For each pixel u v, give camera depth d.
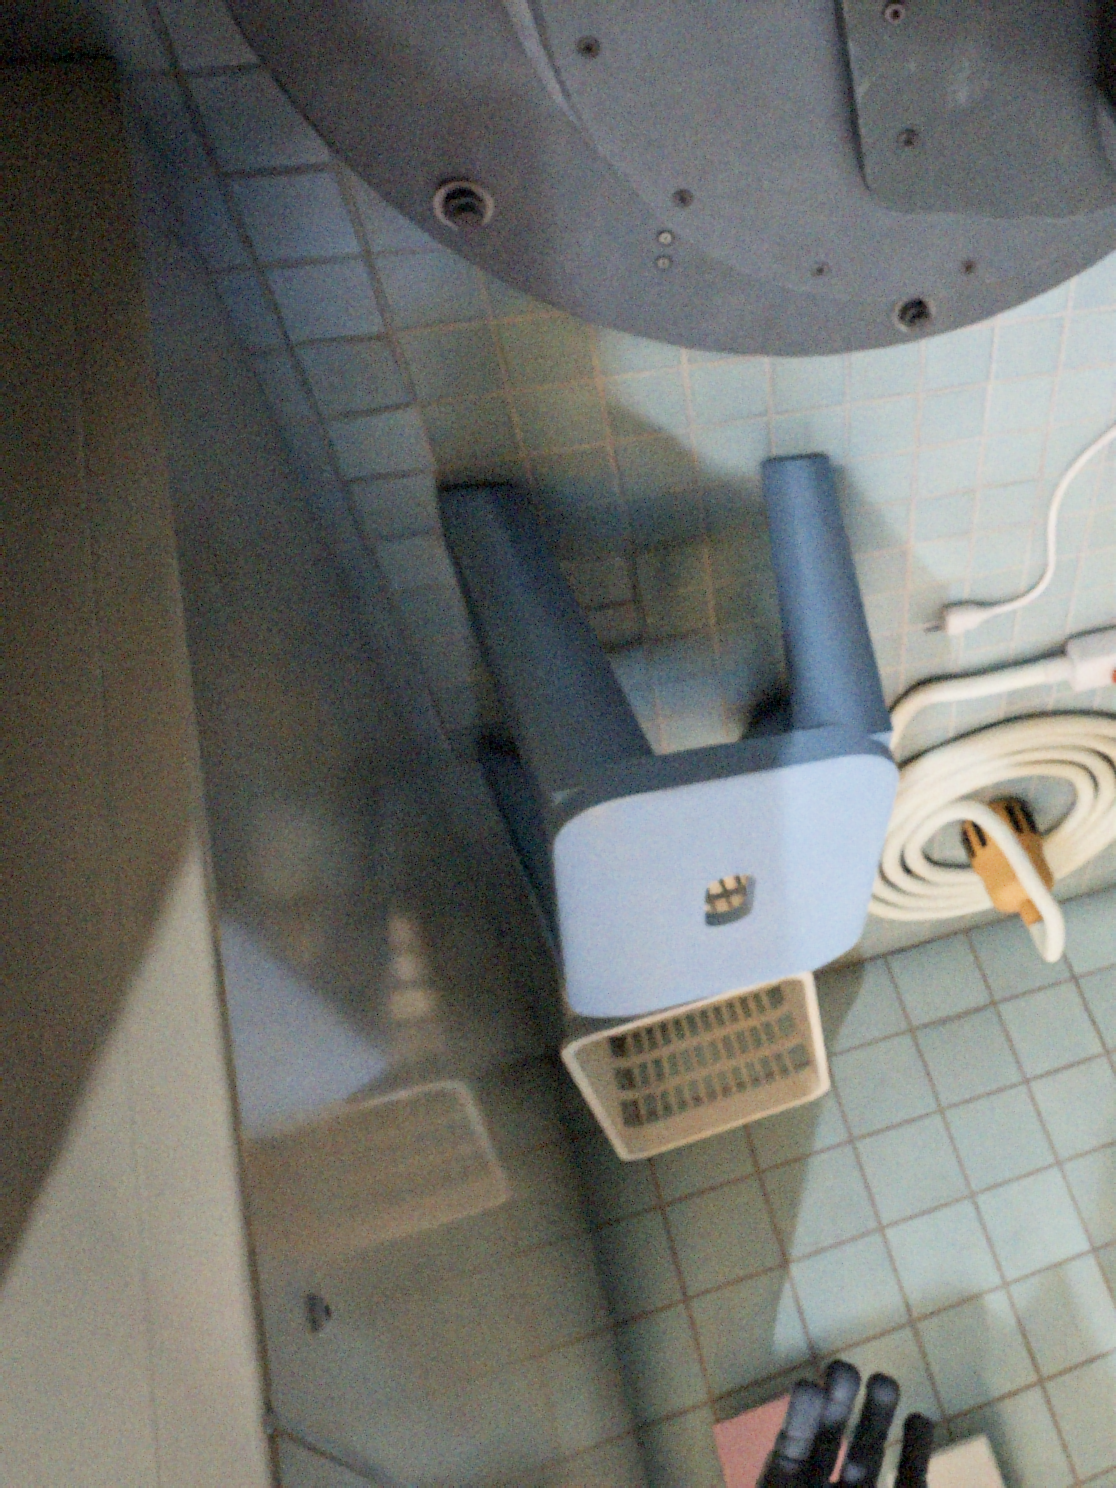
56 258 0.526
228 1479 0.323
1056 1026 1.617
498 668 0.820
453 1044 0.797
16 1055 0.367
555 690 0.800
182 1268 0.346
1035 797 1.465
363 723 0.786
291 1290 0.373
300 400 0.763
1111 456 1.067
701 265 0.738
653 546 0.955
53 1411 0.325
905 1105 1.536
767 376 0.875
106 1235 0.347
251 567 0.586
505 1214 0.821
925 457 0.989
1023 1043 1.599
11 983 0.377
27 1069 0.365
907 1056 1.568
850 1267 1.432
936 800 1.360
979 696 1.266
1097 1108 1.570
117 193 0.550
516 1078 1.087
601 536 0.929
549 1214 1.060
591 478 0.886
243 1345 0.338
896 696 1.215
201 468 0.541
